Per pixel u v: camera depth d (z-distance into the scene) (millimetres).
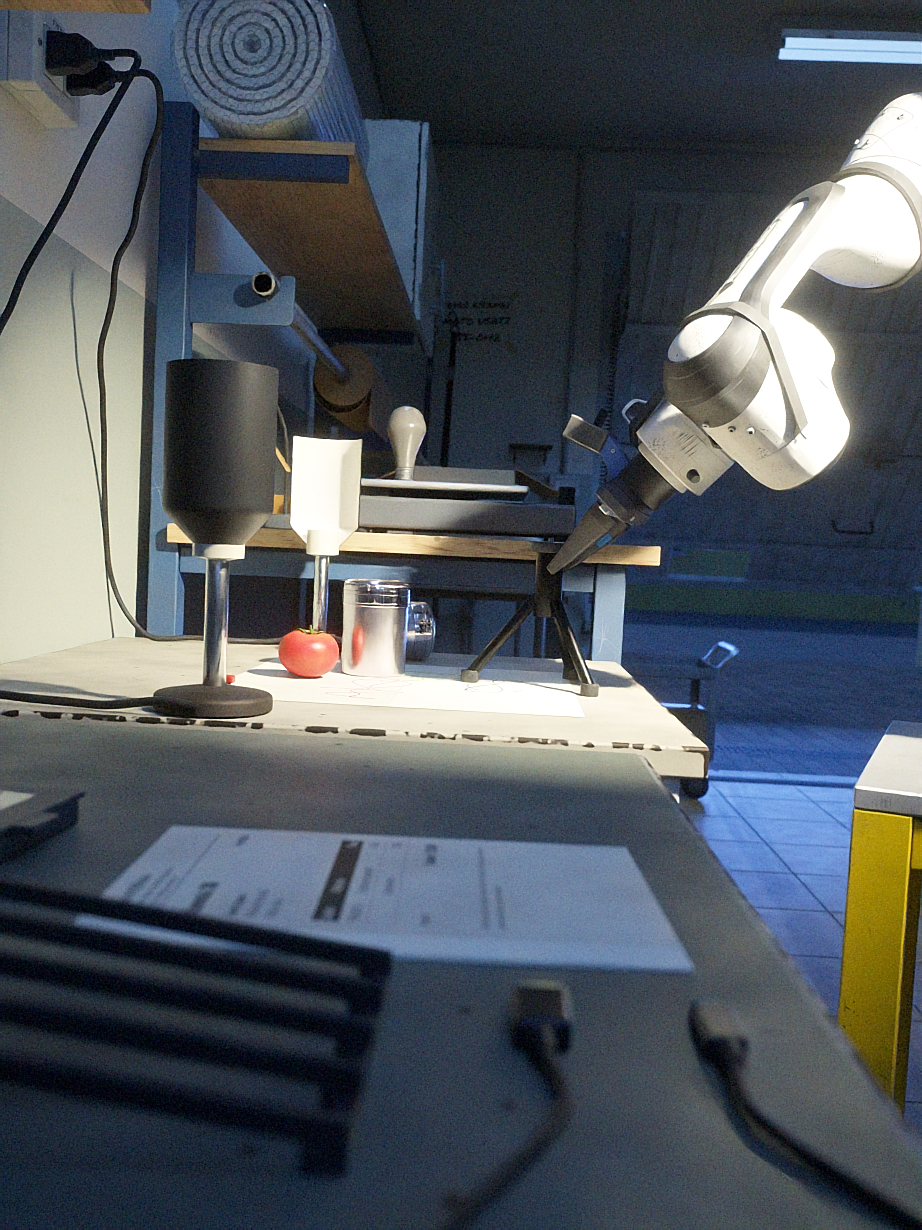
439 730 829
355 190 1636
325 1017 289
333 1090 265
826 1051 313
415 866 469
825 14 3274
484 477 2327
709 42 3487
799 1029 327
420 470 2344
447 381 4374
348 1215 226
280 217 1792
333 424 2754
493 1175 236
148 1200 228
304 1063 264
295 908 408
